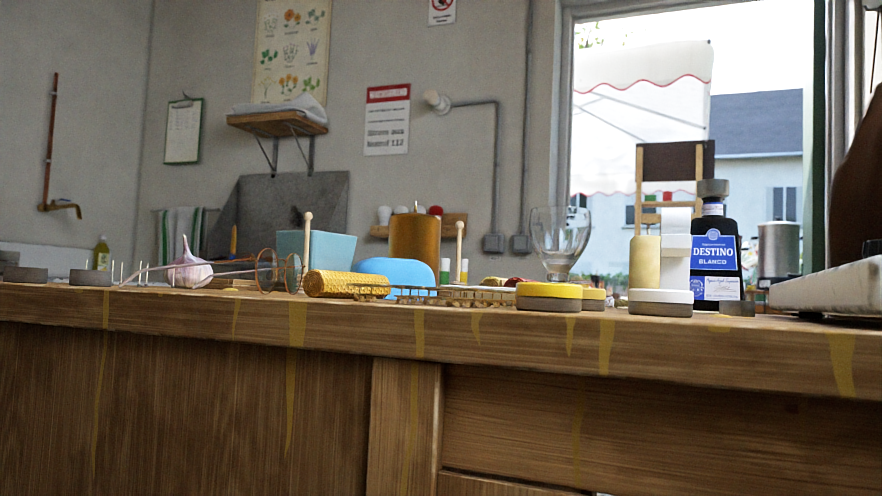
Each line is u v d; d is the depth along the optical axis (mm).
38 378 550
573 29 2472
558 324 362
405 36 2582
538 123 2324
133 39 3086
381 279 606
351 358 426
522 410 384
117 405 510
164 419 488
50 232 2706
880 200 1479
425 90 2524
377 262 658
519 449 383
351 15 2698
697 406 345
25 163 2601
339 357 430
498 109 2365
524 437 382
